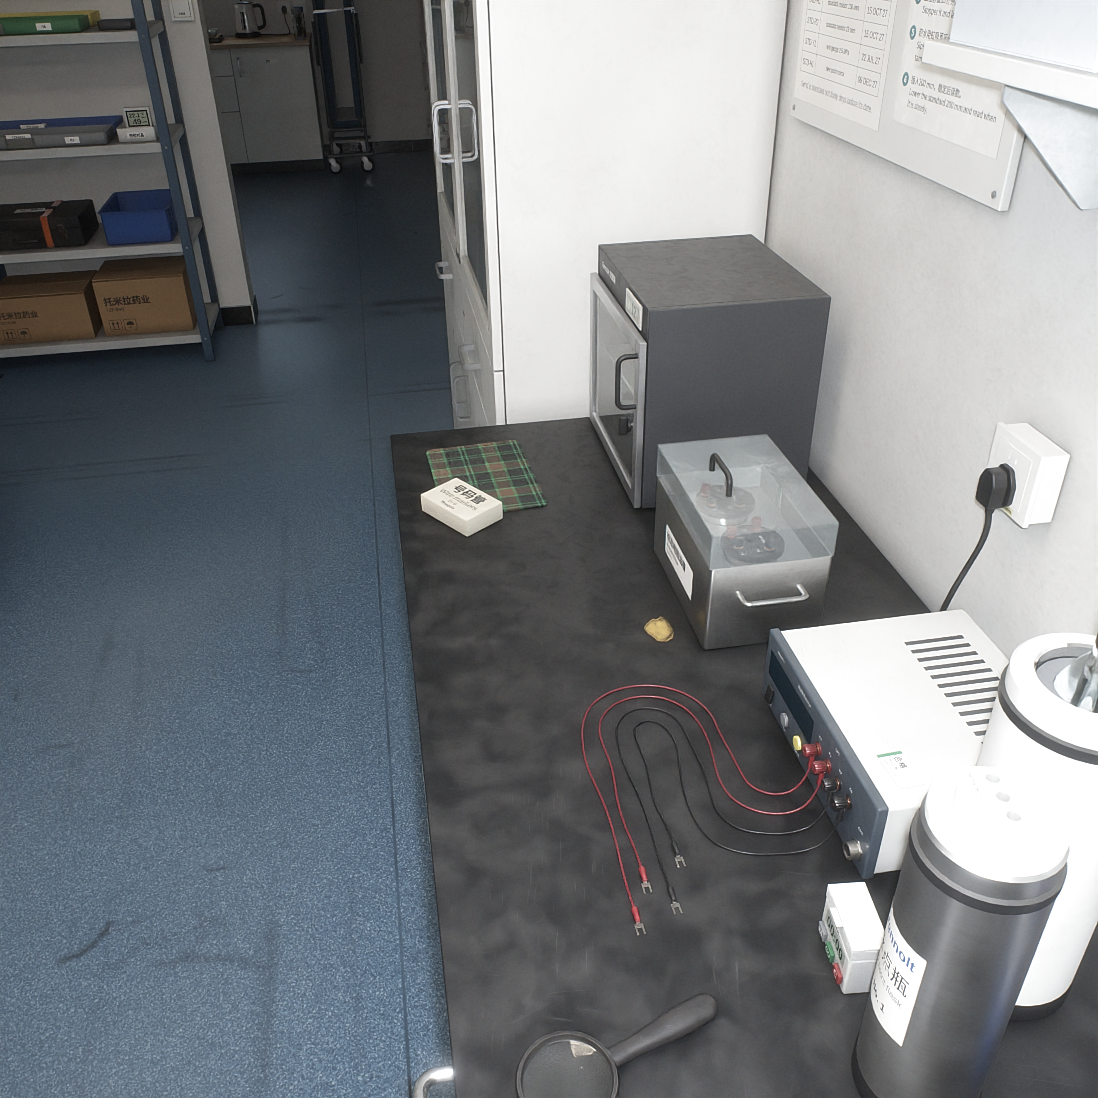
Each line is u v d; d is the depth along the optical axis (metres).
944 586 1.338
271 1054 1.699
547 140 1.663
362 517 3.192
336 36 7.449
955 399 1.264
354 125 7.176
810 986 0.901
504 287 1.782
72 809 2.174
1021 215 1.097
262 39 7.061
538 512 1.612
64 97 4.100
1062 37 0.788
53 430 3.776
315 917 1.929
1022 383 1.127
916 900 0.685
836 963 0.899
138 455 3.588
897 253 1.366
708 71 1.648
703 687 1.246
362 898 1.964
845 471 1.598
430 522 1.593
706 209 1.768
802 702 1.090
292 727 2.379
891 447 1.441
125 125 3.983
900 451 1.416
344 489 3.348
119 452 3.611
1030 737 0.732
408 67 7.638
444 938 0.950
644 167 1.712
